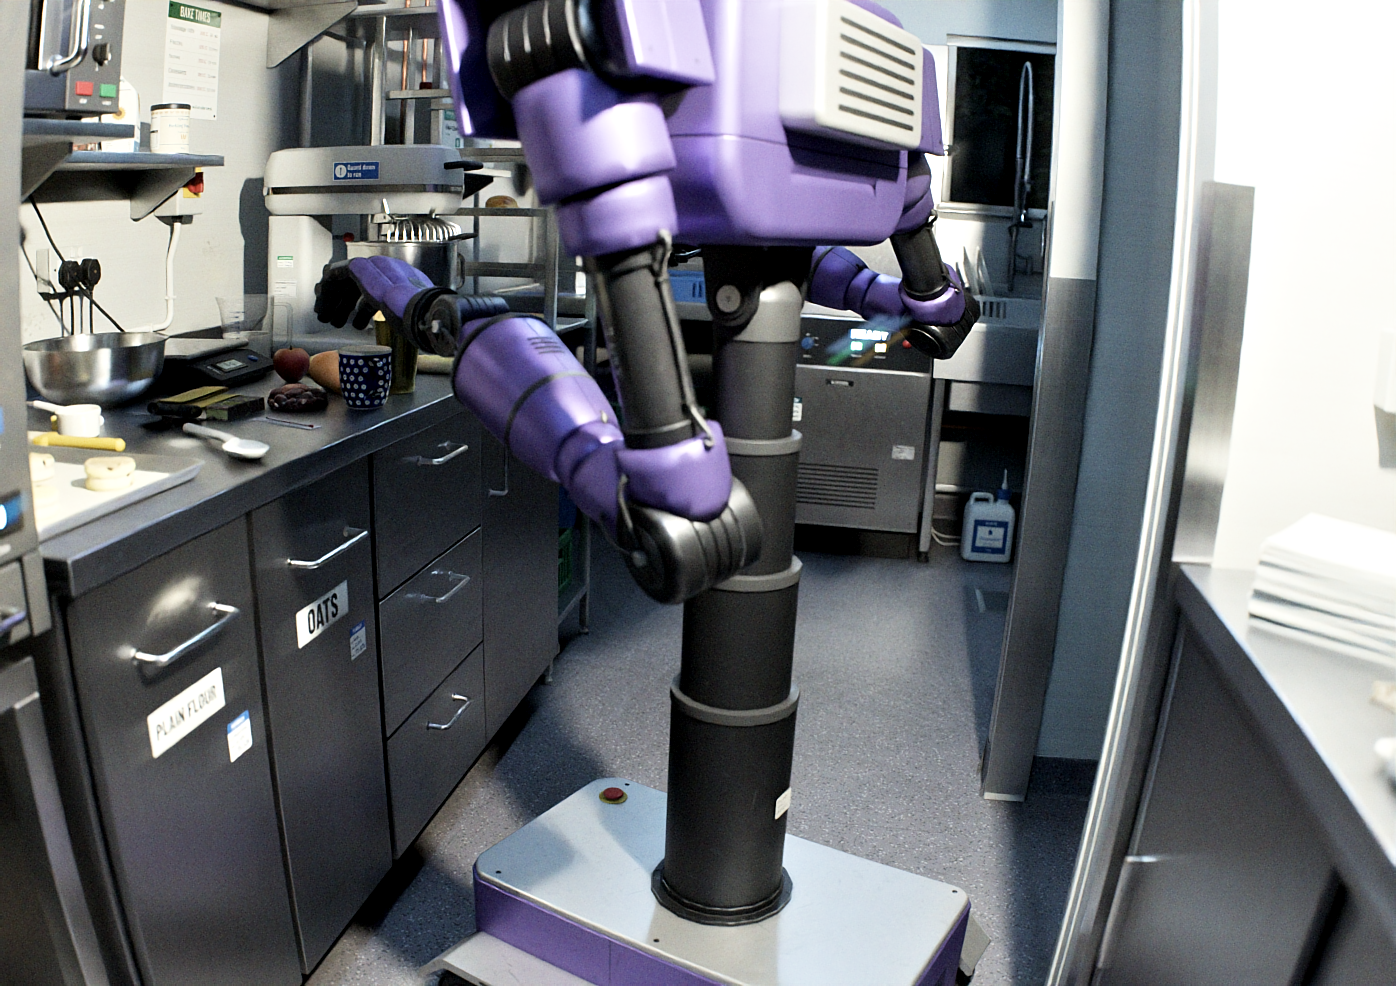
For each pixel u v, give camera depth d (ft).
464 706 6.502
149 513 3.592
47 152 4.480
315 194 7.233
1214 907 2.768
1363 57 2.995
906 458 12.705
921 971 4.390
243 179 7.938
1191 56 3.432
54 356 5.120
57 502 3.491
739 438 4.309
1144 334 6.750
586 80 3.019
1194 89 3.415
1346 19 2.974
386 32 8.217
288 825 4.627
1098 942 3.941
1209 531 3.491
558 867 5.102
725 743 4.521
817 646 10.400
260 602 4.325
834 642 10.512
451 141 10.245
